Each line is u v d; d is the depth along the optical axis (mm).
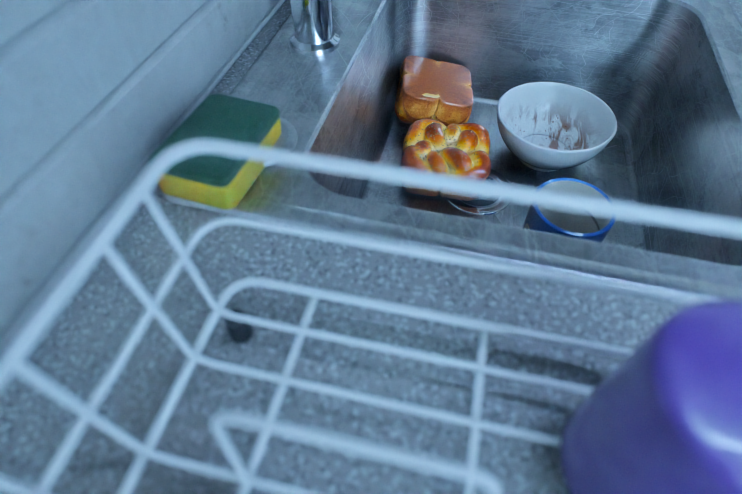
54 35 280
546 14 628
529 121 668
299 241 337
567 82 686
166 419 236
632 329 293
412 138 598
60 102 293
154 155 341
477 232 340
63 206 311
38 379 158
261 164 374
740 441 138
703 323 162
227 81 466
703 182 466
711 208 442
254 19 515
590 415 198
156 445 249
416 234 336
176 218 351
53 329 292
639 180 613
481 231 340
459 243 331
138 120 365
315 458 245
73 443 179
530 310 302
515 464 244
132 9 337
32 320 154
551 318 298
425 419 258
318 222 343
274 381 271
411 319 297
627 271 317
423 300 306
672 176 530
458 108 639
